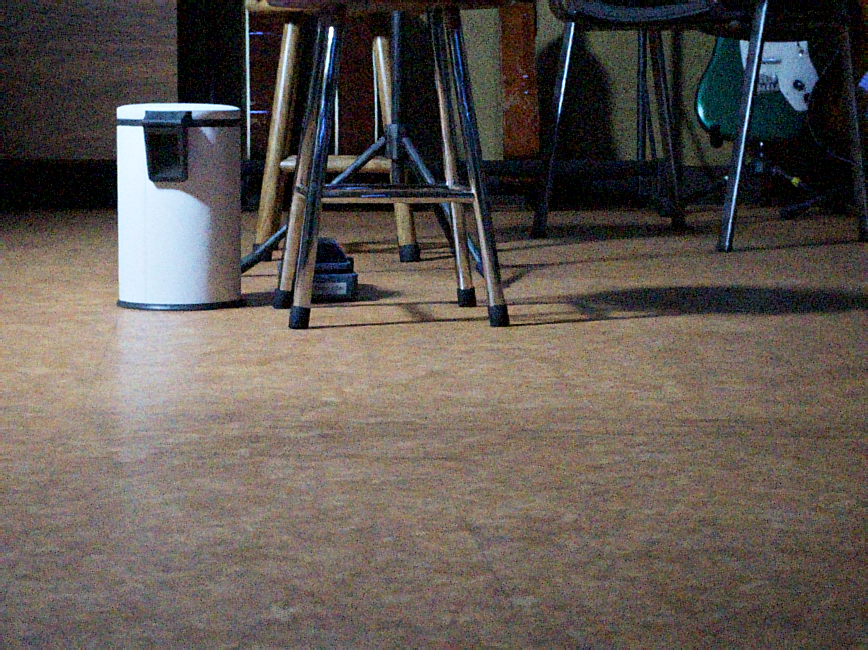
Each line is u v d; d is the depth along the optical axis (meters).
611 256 4.117
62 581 1.432
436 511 1.666
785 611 1.358
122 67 5.287
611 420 2.118
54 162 5.314
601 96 5.819
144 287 3.119
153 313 3.076
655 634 1.299
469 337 2.802
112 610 1.354
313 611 1.351
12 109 5.274
